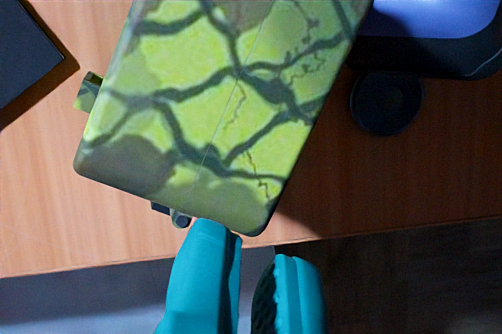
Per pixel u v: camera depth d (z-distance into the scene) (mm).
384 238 1249
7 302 518
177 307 108
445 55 260
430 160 360
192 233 129
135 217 350
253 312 134
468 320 1336
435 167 362
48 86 322
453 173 364
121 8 314
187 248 126
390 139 353
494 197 372
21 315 523
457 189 368
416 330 1328
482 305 1328
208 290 110
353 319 1301
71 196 342
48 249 350
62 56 316
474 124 356
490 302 1328
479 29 242
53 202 341
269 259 534
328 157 352
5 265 350
